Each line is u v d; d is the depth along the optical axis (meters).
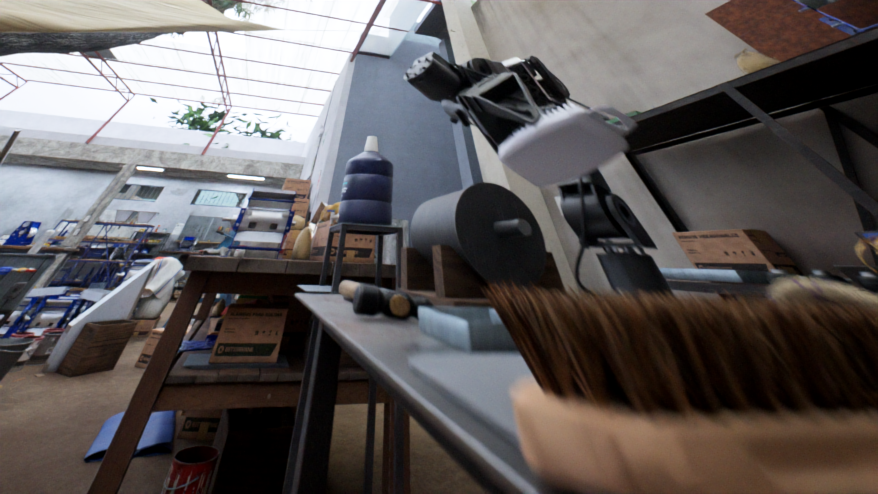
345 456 1.484
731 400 0.102
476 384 0.162
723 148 1.240
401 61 6.515
